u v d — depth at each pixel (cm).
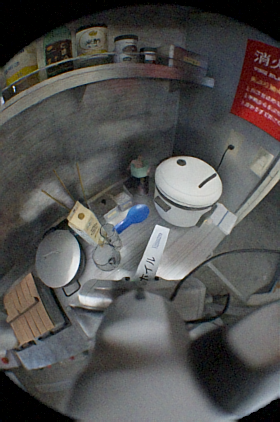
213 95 35.9
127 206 65.4
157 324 6.9
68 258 41.0
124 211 67.2
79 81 12.3
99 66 11.6
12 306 25.7
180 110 53.9
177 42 17.8
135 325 6.6
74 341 35.0
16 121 14.8
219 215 66.8
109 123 39.9
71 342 34.3
